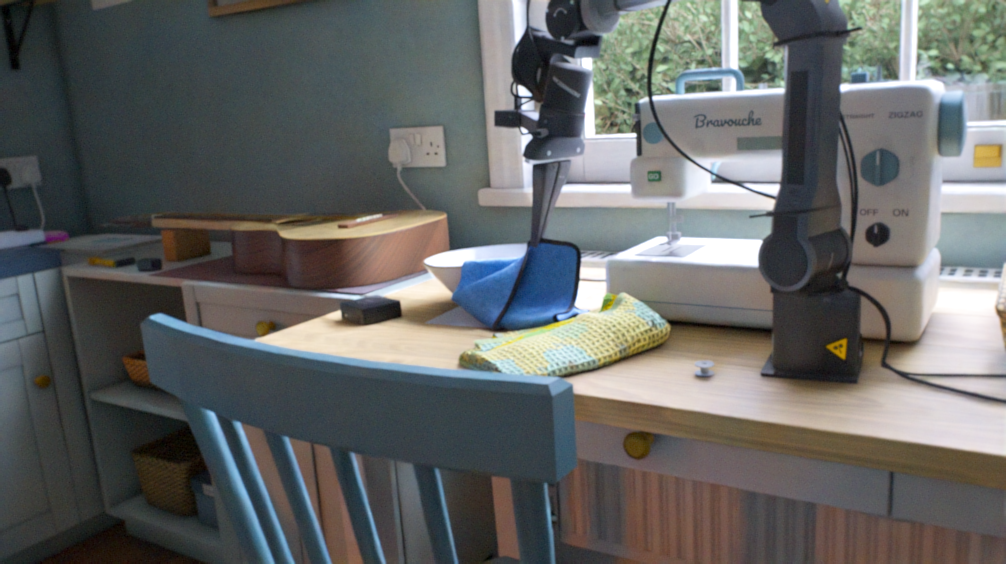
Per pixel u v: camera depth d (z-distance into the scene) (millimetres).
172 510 2071
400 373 505
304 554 1708
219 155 2220
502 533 1570
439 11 1757
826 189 839
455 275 1198
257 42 2057
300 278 1565
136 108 2365
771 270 859
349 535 1222
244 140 2157
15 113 2409
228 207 2246
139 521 2064
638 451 905
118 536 2187
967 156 1360
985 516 759
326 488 1637
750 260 1048
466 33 1734
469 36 1731
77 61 2466
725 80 1546
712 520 1543
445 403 489
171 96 2273
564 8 1018
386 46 1850
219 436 709
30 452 1988
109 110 2434
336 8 1902
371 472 1187
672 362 947
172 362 653
